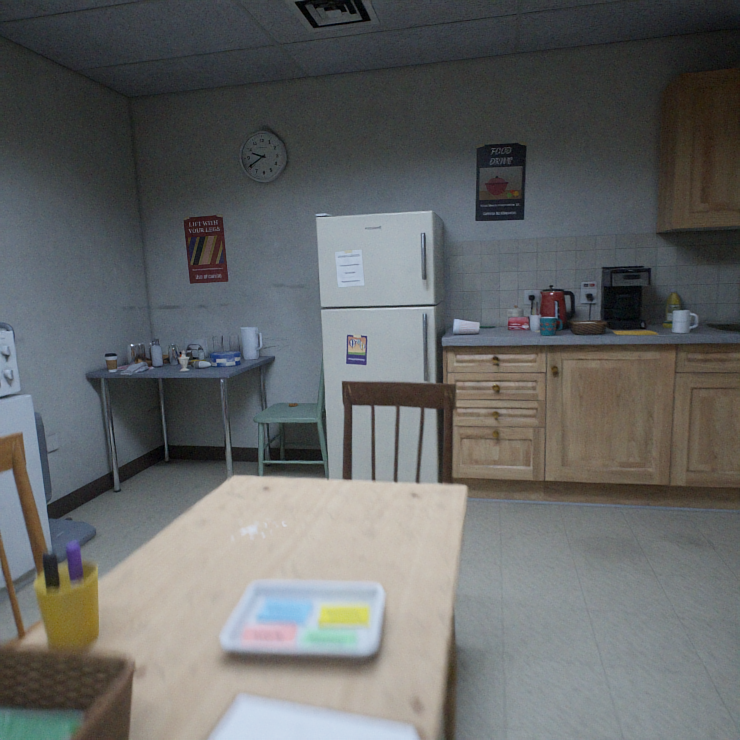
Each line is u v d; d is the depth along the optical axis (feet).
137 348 11.693
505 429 9.822
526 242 11.041
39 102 9.835
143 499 10.974
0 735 1.960
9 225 9.222
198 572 3.259
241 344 12.637
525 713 5.321
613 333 9.459
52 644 2.559
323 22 8.982
